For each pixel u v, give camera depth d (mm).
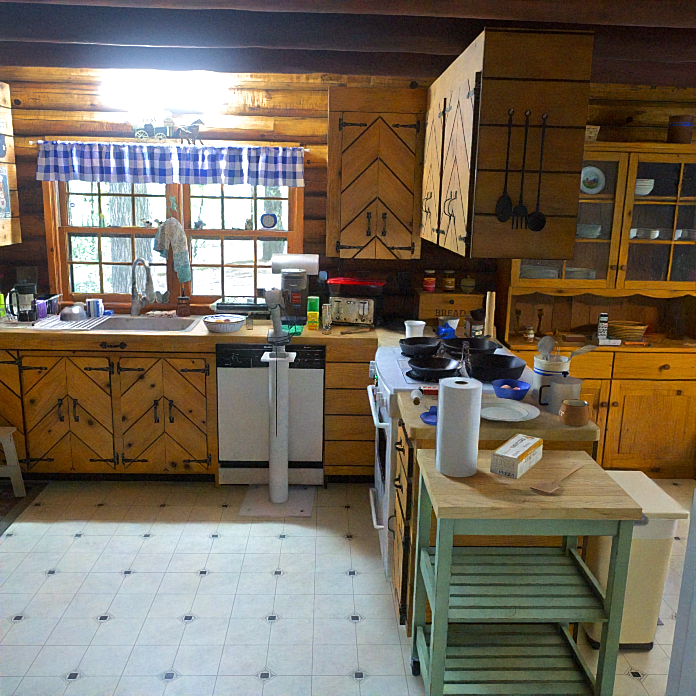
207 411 3800
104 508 3637
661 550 2475
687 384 4033
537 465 2147
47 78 3987
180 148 4001
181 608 2781
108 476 3974
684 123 3897
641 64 3346
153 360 3703
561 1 2147
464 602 2011
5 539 3292
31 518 3507
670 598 2936
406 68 3319
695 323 4217
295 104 4047
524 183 2441
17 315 3771
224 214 4254
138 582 2958
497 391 2594
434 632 1940
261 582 2981
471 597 2037
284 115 4088
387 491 2848
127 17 2651
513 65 2353
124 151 3980
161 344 3708
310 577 3029
